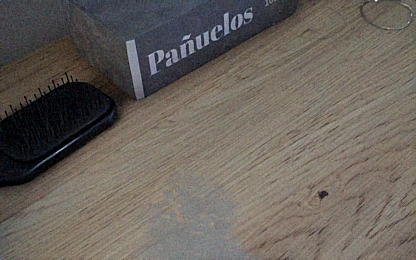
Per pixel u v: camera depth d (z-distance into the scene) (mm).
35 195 469
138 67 522
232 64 584
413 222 435
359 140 499
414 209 444
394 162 479
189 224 440
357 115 522
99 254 425
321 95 544
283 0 618
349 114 523
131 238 434
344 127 511
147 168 485
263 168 480
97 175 482
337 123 515
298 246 423
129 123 526
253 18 599
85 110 518
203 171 480
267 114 528
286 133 509
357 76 562
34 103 528
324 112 526
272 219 441
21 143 491
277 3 613
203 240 429
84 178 480
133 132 517
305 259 415
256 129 514
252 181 470
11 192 472
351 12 642
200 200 458
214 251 422
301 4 659
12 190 474
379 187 461
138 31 508
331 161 482
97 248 429
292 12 642
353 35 611
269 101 541
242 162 485
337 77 562
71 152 498
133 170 484
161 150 500
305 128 512
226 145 501
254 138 506
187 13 529
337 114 524
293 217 442
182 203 455
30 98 557
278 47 602
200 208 452
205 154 494
